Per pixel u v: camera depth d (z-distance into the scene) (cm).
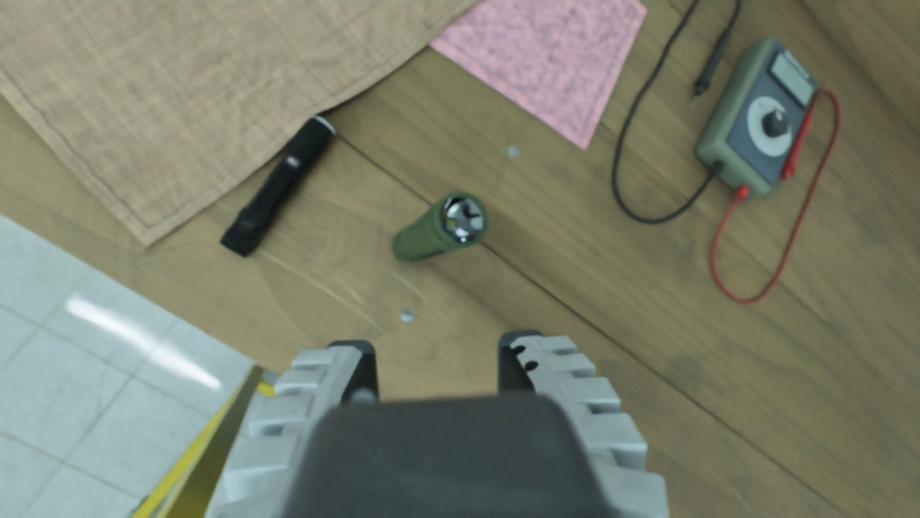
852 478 51.8
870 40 55.6
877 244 57.1
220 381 110.2
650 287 44.4
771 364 49.0
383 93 36.9
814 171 54.3
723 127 45.6
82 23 30.0
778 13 54.6
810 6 55.9
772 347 49.3
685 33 49.1
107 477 101.0
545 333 40.0
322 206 34.5
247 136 32.9
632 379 42.7
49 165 29.0
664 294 44.9
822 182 54.6
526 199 40.6
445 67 39.0
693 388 45.1
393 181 36.6
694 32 49.5
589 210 42.8
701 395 45.4
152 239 30.4
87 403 101.0
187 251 31.2
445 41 38.7
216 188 31.9
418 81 38.1
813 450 50.0
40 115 28.7
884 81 58.6
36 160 28.8
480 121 39.7
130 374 104.2
